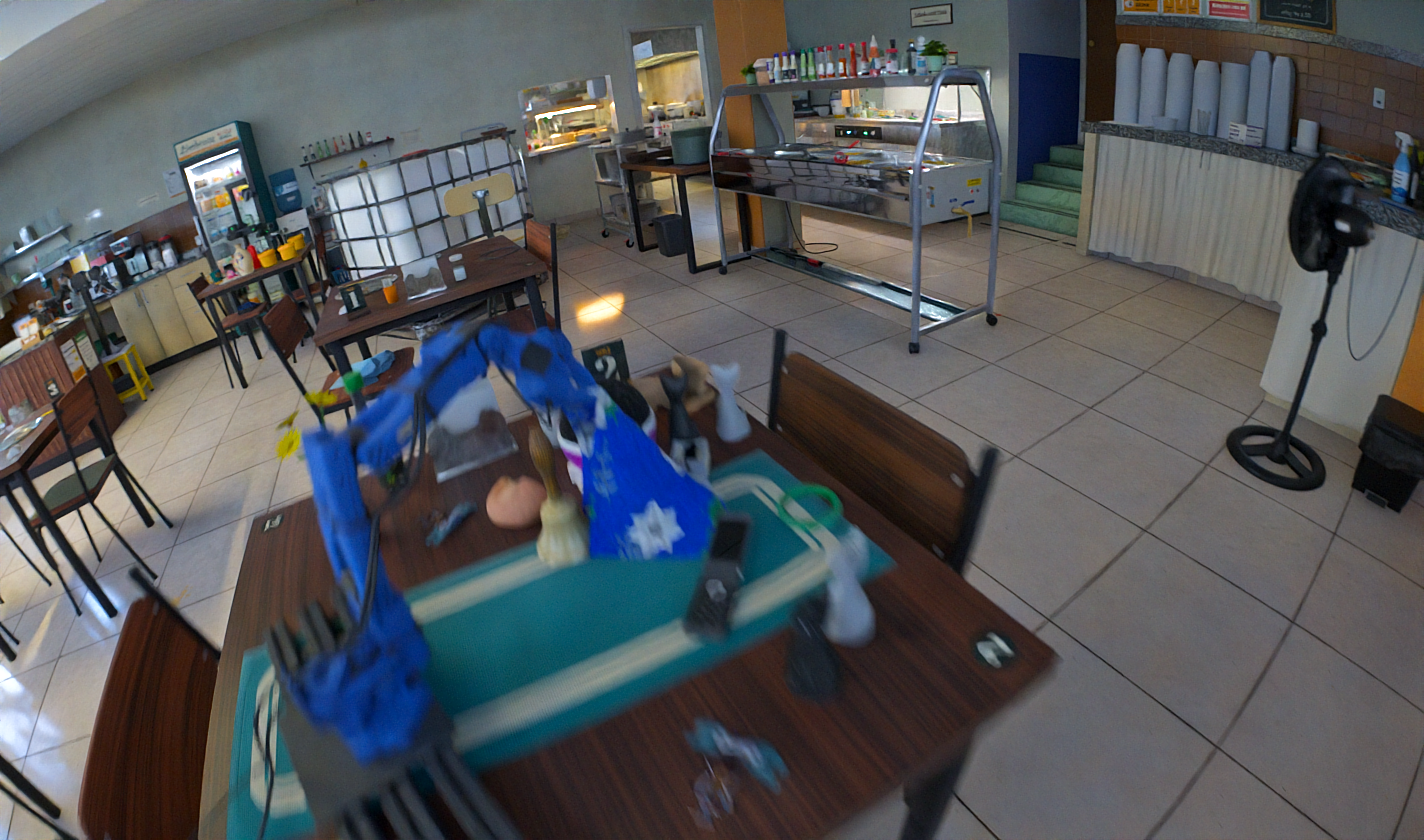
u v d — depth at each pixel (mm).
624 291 4011
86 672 1371
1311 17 2053
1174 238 3151
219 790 408
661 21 6141
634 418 730
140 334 4240
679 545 657
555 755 457
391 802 387
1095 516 1630
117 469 1983
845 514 686
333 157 5107
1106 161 3390
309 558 712
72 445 2976
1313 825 709
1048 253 3880
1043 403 2208
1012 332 2797
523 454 884
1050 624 1336
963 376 2467
